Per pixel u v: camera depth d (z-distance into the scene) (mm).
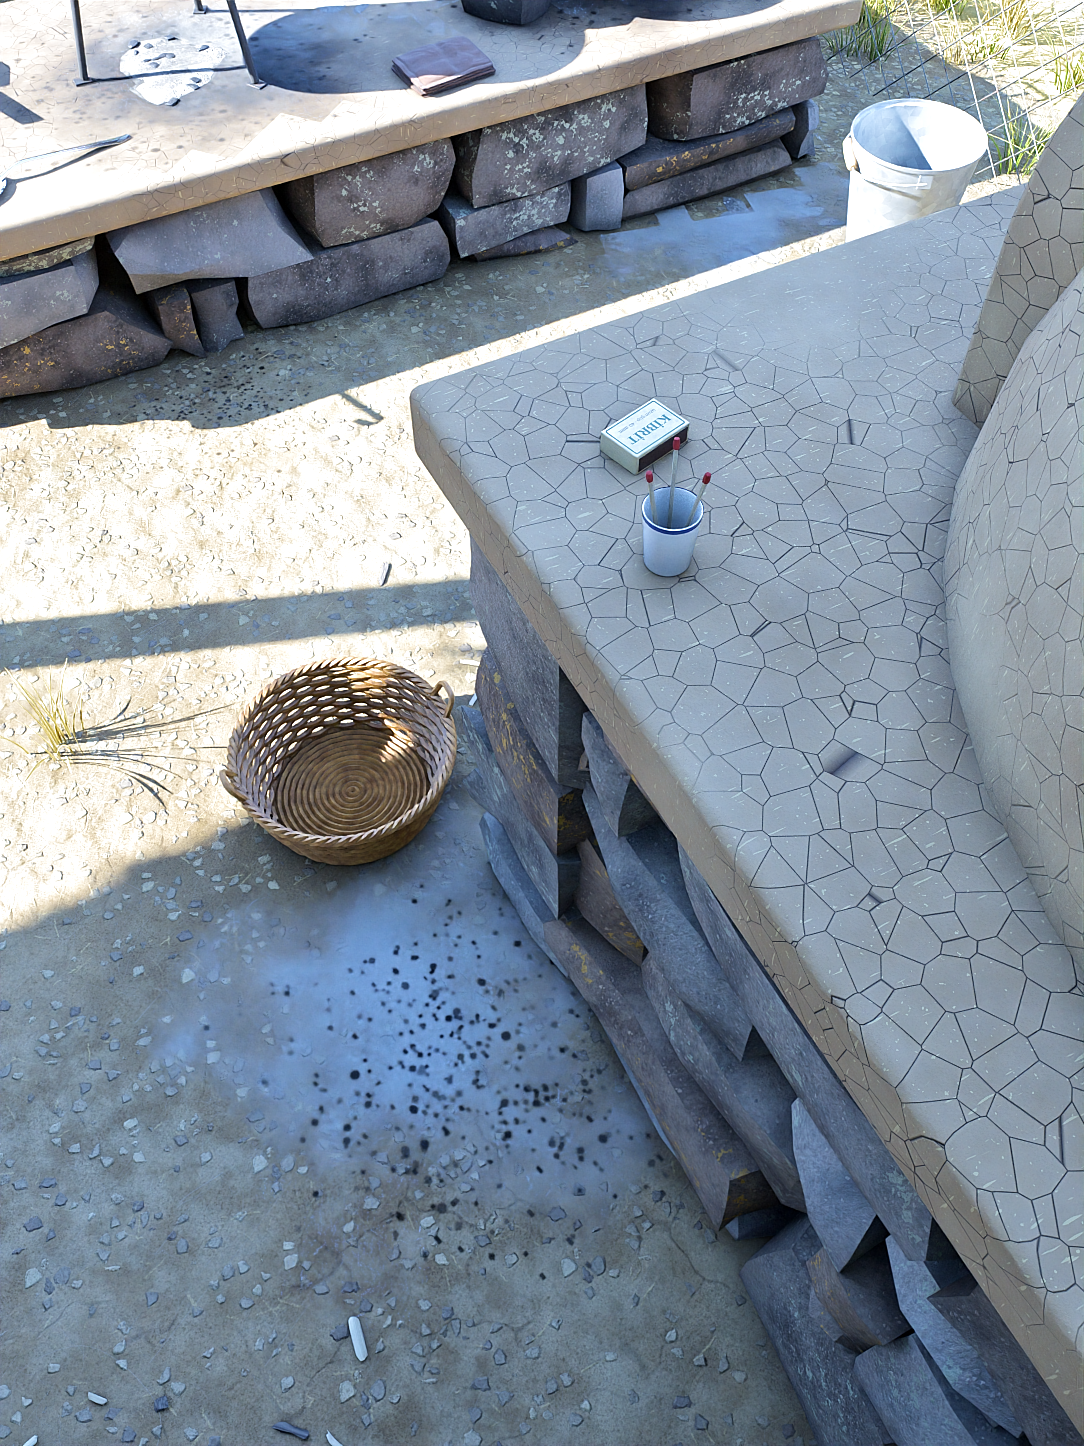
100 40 2291
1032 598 784
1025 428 842
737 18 2337
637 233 2552
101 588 1988
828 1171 1005
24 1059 1537
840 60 2961
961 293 1159
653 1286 1385
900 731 869
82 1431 1303
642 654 909
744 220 2574
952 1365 912
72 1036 1554
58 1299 1377
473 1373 1334
